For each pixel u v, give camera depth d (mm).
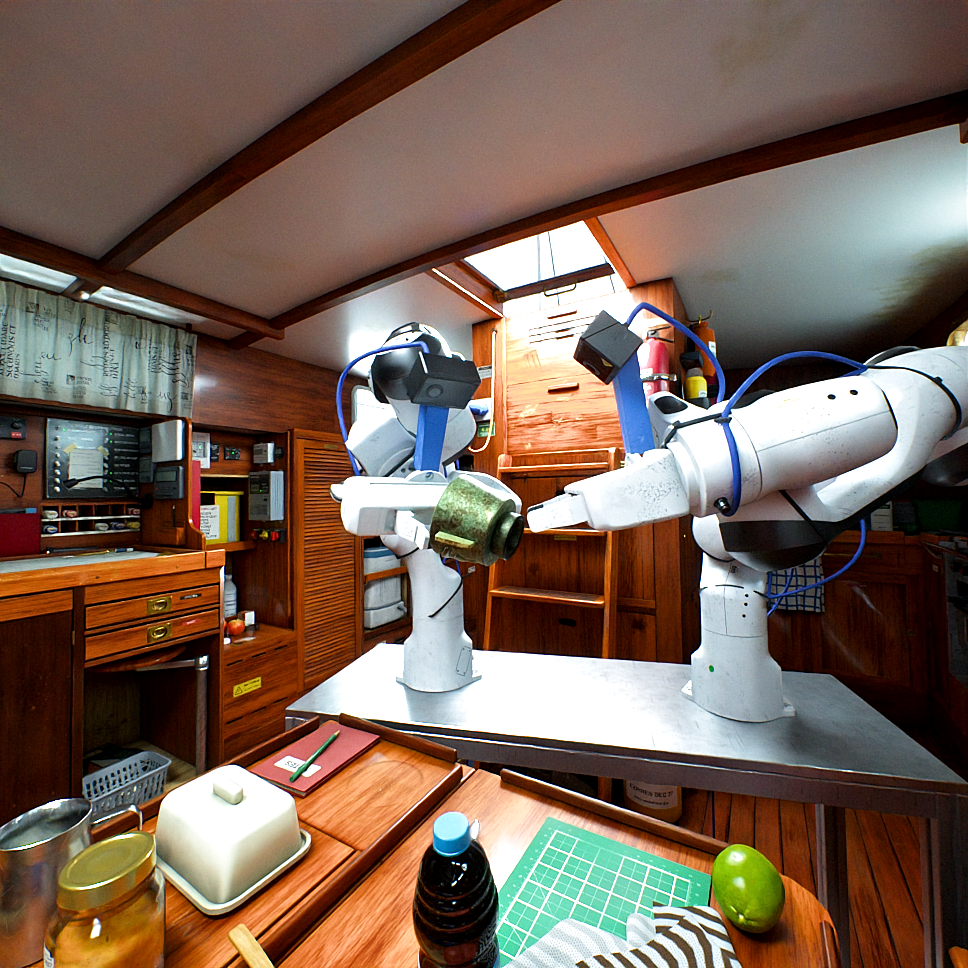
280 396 2380
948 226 1340
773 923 390
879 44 818
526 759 766
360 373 2788
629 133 1048
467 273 1865
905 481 503
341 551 2647
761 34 811
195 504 1851
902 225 1353
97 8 774
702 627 881
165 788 1607
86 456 1814
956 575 1874
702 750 713
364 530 442
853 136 984
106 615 1382
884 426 373
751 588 827
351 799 587
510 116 1005
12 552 1616
